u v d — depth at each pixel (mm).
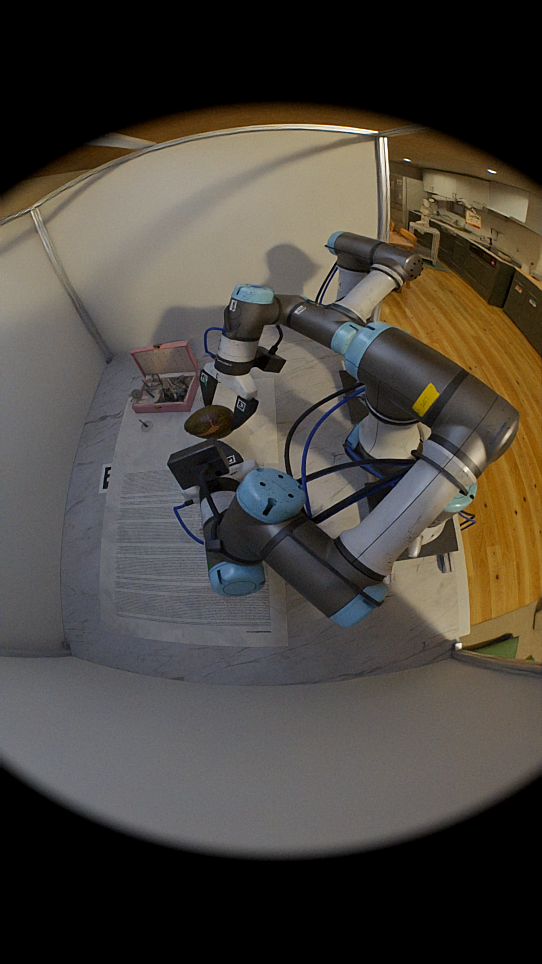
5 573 424
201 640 559
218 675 523
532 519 1437
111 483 725
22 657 350
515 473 1573
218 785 113
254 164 287
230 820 52
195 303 789
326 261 659
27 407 548
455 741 135
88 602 600
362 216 477
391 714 274
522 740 67
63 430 714
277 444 729
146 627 573
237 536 311
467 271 2454
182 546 646
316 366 824
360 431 453
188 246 571
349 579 259
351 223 510
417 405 251
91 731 167
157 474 723
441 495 241
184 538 653
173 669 530
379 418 335
